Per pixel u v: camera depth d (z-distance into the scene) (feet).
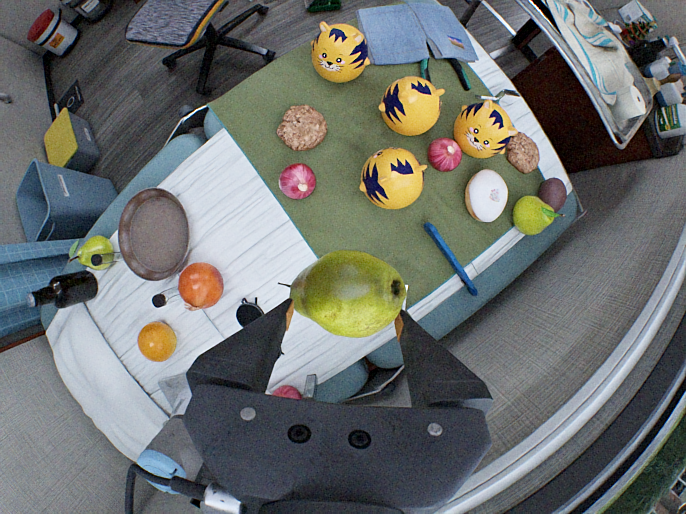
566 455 0.583
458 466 0.226
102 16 3.454
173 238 1.486
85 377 1.395
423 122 1.151
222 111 1.425
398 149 1.146
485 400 0.339
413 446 0.256
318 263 0.554
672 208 0.837
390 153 1.124
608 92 0.961
